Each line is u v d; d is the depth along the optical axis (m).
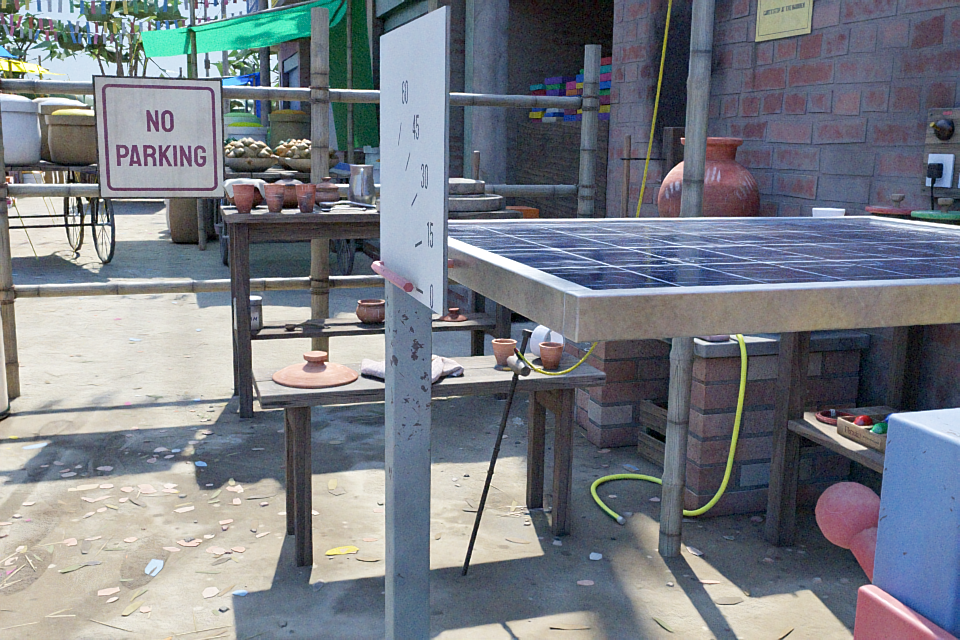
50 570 2.320
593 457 3.220
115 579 2.278
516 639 2.035
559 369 2.539
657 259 0.790
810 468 2.789
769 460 2.741
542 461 2.738
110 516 2.656
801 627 2.105
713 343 2.590
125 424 3.501
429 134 0.645
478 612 2.148
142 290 3.980
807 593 2.266
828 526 0.669
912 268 0.759
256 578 2.296
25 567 2.333
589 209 4.443
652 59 3.968
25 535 2.519
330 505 2.760
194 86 3.845
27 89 3.716
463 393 2.387
